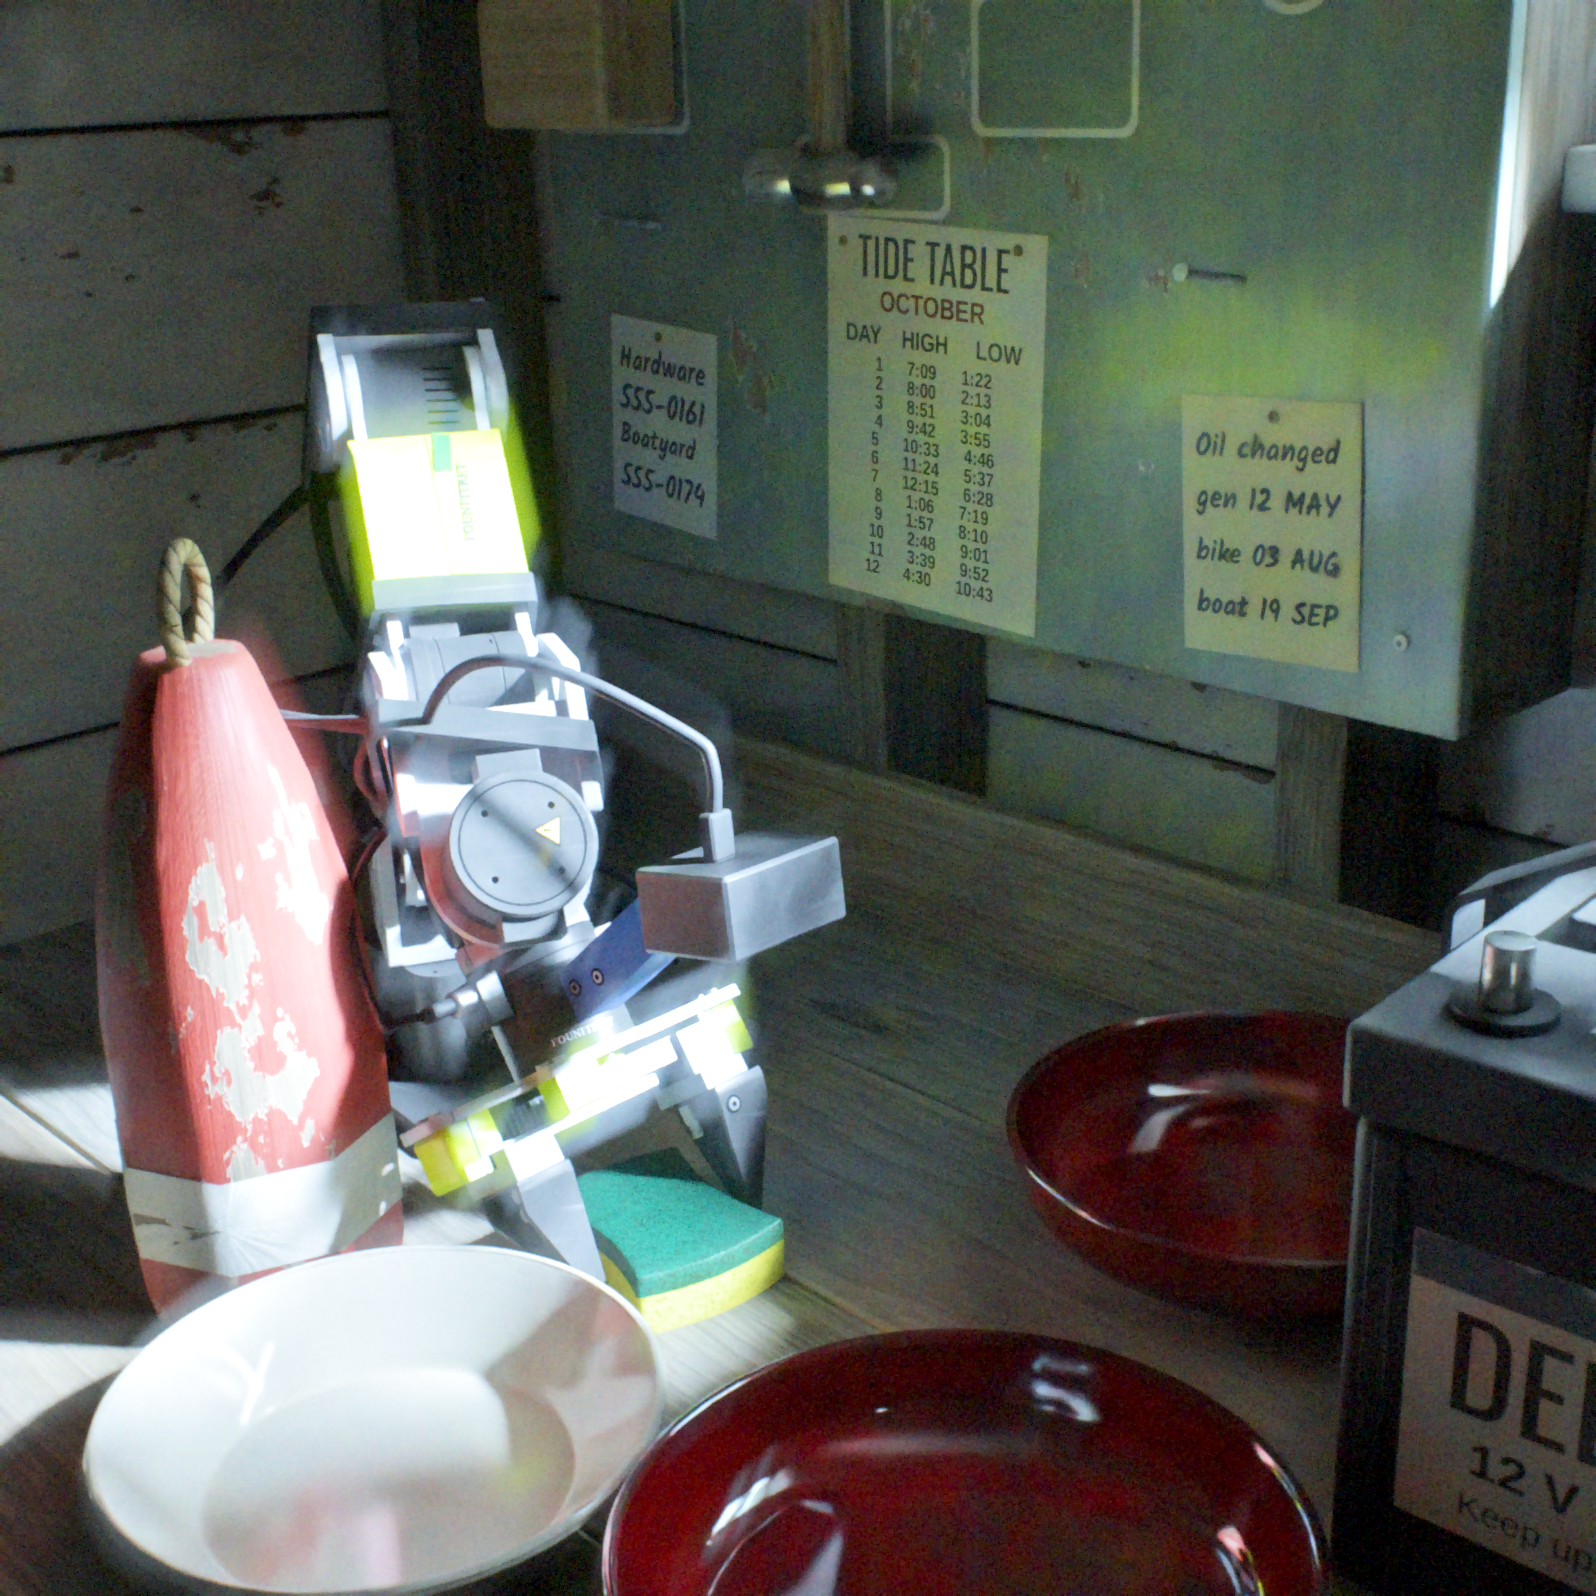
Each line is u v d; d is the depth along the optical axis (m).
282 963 0.785
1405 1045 0.606
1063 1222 0.829
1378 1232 0.630
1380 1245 0.631
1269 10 0.889
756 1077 0.887
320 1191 0.814
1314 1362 0.796
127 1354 0.825
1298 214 0.903
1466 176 0.844
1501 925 0.679
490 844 0.789
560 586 1.532
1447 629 0.902
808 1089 1.017
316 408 0.987
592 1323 0.780
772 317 1.156
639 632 1.486
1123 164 0.962
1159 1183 0.904
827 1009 1.098
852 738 1.217
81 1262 0.890
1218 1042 0.975
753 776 1.261
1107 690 1.184
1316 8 0.873
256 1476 0.744
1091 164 0.975
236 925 0.776
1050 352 1.021
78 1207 0.933
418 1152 0.820
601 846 1.334
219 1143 0.793
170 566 0.757
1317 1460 0.741
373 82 1.383
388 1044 1.047
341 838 1.499
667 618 1.468
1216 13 0.907
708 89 1.147
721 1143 0.880
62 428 1.292
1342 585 0.934
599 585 1.505
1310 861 1.002
